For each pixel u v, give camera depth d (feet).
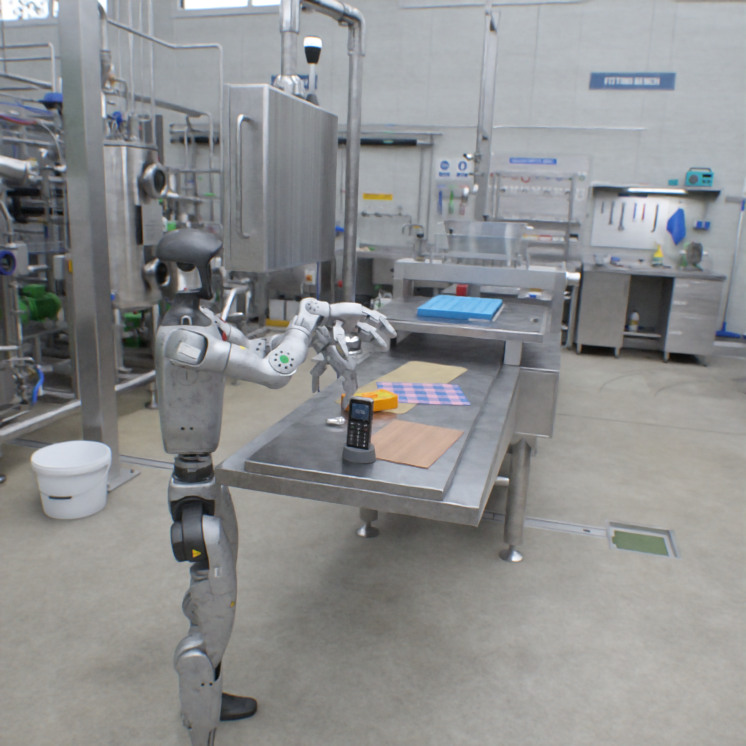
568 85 22.745
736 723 6.145
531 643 7.241
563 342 24.460
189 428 4.679
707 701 6.427
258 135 5.870
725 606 8.054
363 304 24.407
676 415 15.920
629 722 6.130
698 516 10.511
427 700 6.332
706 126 21.888
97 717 5.929
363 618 7.576
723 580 8.644
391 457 4.707
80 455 10.314
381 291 25.345
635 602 8.085
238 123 5.704
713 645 7.296
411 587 8.241
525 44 22.820
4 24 27.984
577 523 10.128
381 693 6.402
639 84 22.141
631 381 19.052
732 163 21.921
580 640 7.320
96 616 7.384
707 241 22.648
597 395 17.420
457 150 24.213
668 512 10.619
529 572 8.689
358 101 7.499
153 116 18.594
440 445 4.986
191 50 26.066
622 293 21.429
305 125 6.669
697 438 14.294
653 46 21.786
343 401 5.296
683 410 16.362
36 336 14.908
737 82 21.362
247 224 6.083
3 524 9.340
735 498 11.247
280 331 24.440
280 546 9.101
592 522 10.179
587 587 8.382
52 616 7.342
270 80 25.488
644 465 12.612
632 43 21.933
